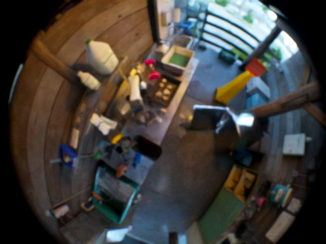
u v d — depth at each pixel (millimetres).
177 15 685
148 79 1014
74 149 448
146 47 1021
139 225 1486
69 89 405
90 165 944
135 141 769
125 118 958
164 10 557
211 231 877
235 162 1675
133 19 498
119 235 751
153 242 1360
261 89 1361
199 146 1746
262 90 1358
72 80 393
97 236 404
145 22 651
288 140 634
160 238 1397
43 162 241
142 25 658
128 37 644
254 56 1272
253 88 1505
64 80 329
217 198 1436
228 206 1033
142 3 373
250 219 645
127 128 944
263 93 1372
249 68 785
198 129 1788
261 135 854
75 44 249
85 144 783
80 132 463
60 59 212
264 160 1163
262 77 1715
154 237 1405
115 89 958
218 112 1260
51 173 315
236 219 695
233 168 1559
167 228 1471
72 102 480
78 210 630
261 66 617
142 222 1506
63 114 424
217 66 1991
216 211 1195
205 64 1996
